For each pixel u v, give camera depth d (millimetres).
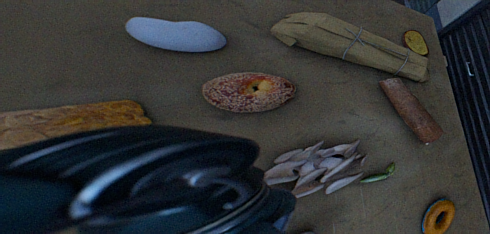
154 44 205
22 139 152
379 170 364
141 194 84
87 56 185
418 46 556
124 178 81
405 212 375
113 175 78
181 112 215
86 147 84
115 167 79
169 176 93
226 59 257
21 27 167
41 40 171
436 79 592
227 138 112
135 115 192
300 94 307
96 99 181
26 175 73
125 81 196
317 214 275
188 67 230
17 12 168
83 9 191
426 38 624
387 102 428
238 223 134
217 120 233
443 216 427
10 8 166
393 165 374
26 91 160
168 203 96
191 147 98
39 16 174
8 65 158
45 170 75
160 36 203
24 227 64
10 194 63
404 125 442
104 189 77
